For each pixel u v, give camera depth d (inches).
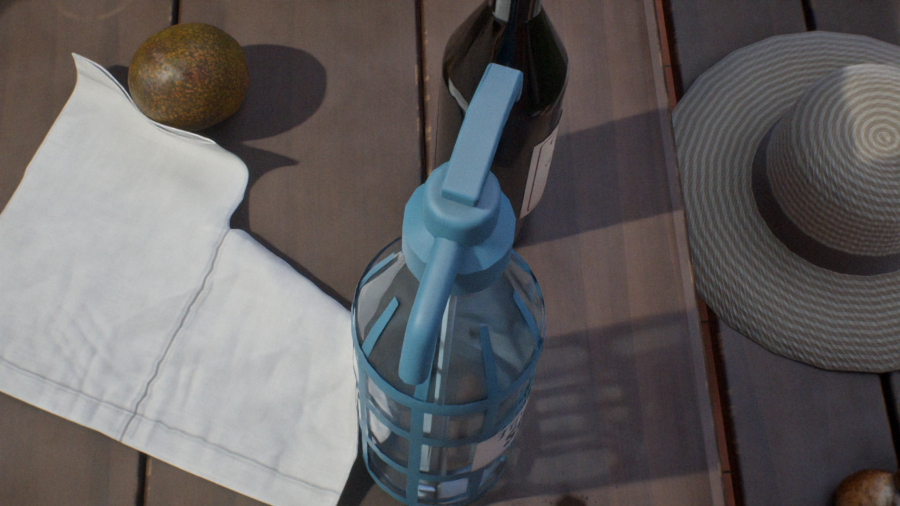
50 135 34.20
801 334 45.56
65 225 32.96
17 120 34.48
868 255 45.46
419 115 35.22
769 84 50.17
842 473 43.48
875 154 44.57
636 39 36.64
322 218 33.50
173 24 36.31
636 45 36.55
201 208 33.18
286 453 30.35
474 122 19.72
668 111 35.61
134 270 32.44
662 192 34.32
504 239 20.48
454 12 36.80
